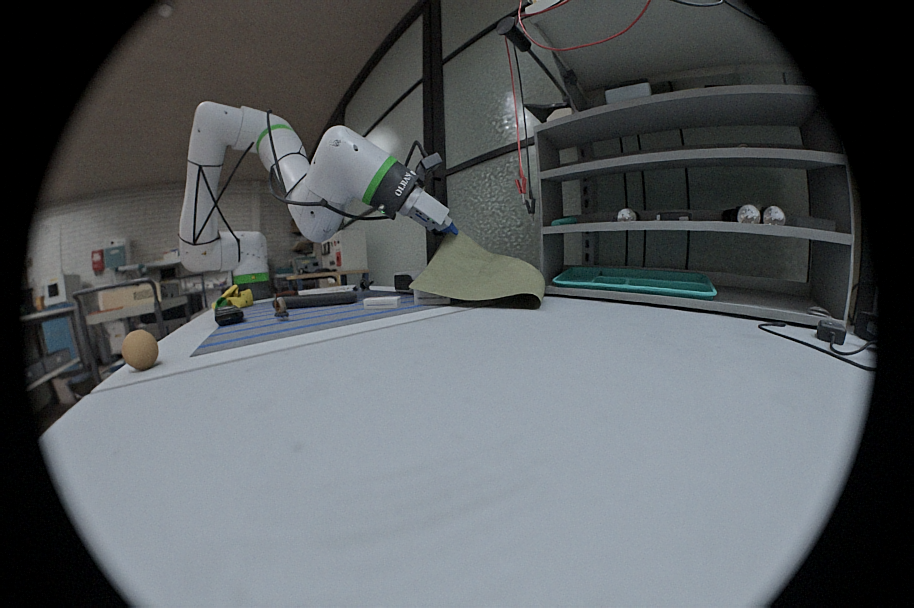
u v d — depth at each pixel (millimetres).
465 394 118
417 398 115
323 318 321
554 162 488
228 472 56
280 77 1149
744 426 56
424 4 745
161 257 2087
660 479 51
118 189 1389
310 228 409
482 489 61
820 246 131
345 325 277
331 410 103
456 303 411
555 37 262
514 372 140
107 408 62
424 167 414
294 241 3530
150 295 713
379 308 384
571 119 351
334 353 181
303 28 789
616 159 317
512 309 345
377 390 123
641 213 402
